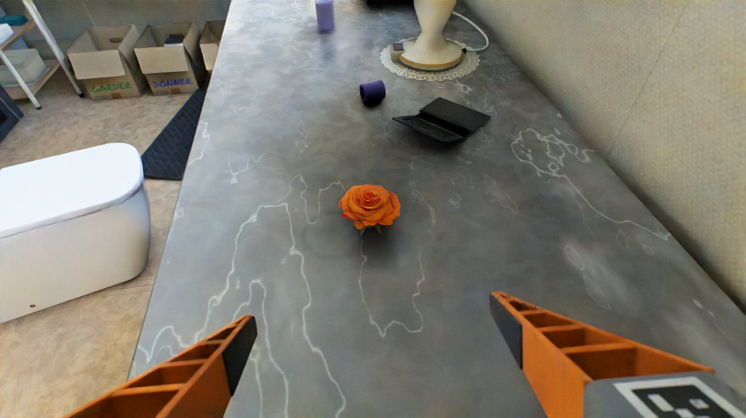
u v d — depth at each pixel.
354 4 0.841
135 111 2.178
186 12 2.587
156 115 2.147
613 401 0.083
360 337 0.313
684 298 0.334
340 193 0.431
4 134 2.013
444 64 0.617
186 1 2.543
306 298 0.339
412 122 0.497
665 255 0.366
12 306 1.246
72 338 1.246
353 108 0.552
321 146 0.491
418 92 0.580
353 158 0.473
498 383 0.287
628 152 0.451
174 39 2.367
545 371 0.111
